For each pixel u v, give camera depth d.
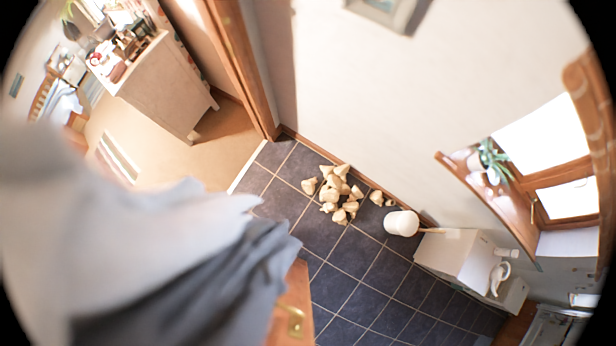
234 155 1.581
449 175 0.754
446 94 0.442
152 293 0.197
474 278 0.814
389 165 1.073
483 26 0.201
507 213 0.617
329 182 1.440
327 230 1.481
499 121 0.358
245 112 1.649
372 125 0.842
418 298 1.366
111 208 0.144
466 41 0.265
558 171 0.328
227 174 1.553
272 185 1.540
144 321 0.111
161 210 0.299
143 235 0.171
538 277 0.634
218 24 0.489
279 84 0.989
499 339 1.070
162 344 0.108
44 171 0.054
